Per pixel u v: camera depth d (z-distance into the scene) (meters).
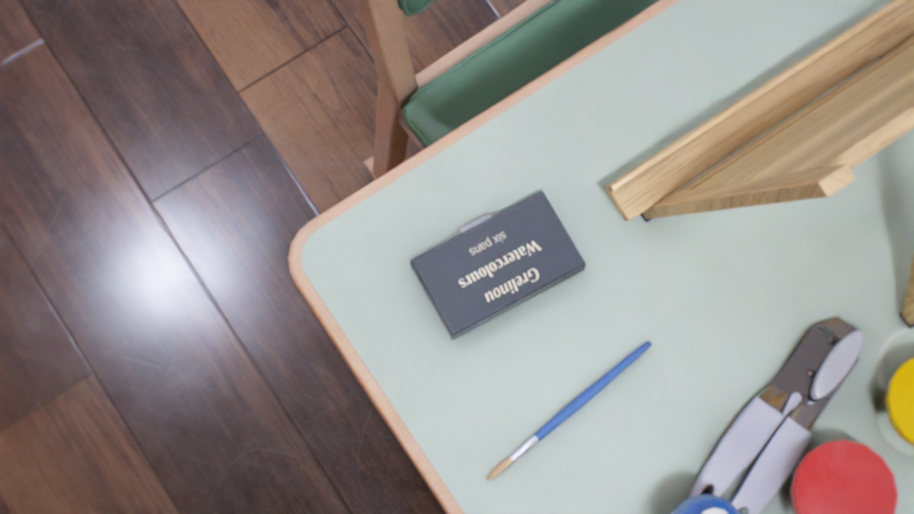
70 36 2.267
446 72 1.766
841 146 1.100
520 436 1.371
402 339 1.393
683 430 1.373
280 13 2.278
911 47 1.374
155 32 2.269
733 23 1.475
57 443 2.111
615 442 1.370
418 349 1.391
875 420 1.376
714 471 1.343
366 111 2.238
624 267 1.412
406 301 1.402
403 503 2.093
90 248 2.183
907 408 1.303
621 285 1.407
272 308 2.162
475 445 1.369
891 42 1.420
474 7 2.282
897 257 1.415
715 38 1.471
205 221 2.194
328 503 2.092
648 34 1.471
